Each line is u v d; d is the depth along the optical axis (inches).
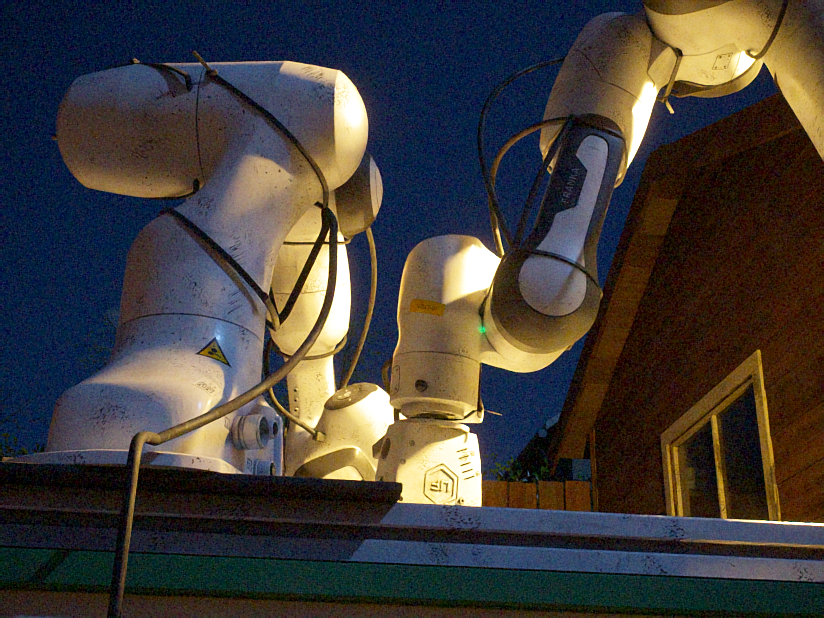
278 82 34.01
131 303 31.64
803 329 114.00
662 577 26.44
